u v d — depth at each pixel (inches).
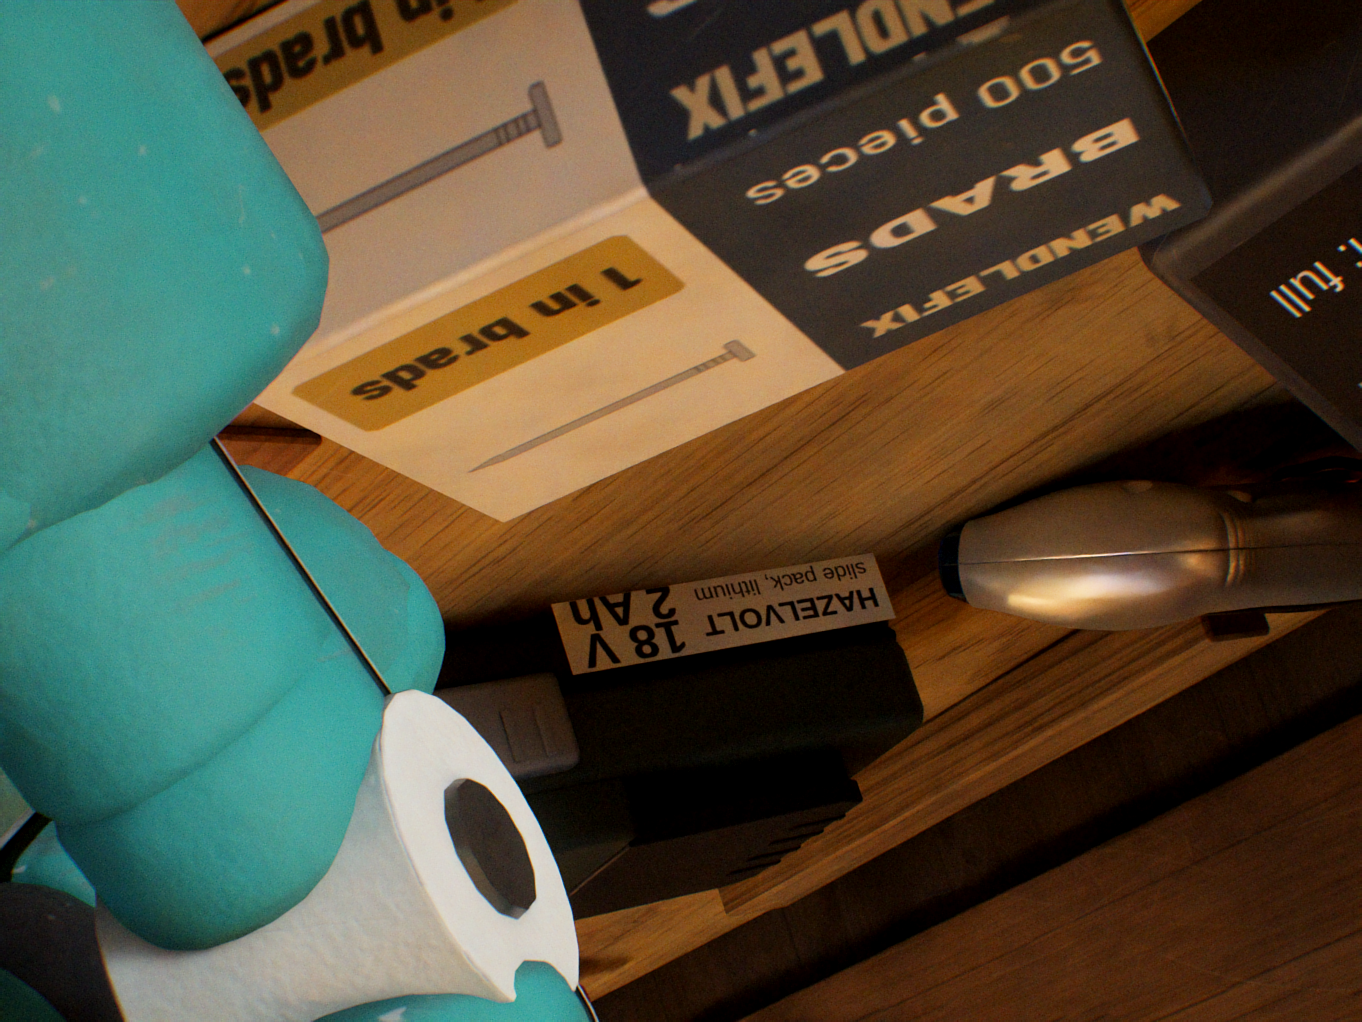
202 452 3.23
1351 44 10.51
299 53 8.65
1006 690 22.96
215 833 3.18
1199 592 16.79
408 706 3.45
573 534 15.46
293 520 5.51
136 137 3.05
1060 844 28.33
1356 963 24.59
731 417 10.32
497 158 8.30
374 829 3.24
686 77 8.11
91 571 3.06
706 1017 33.02
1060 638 22.43
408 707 3.44
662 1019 33.70
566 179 8.20
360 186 8.47
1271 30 10.83
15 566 3.03
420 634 5.70
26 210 2.94
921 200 8.83
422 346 8.66
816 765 17.75
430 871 3.25
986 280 9.76
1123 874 26.85
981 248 9.43
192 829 3.17
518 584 16.05
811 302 9.41
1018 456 16.85
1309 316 11.41
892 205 8.79
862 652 17.56
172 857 3.19
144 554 3.09
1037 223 9.36
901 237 9.09
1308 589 17.57
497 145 8.31
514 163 8.27
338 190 8.49
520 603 16.44
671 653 16.90
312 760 3.23
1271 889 25.37
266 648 3.20
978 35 7.81
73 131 2.98
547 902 3.57
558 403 9.57
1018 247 9.53
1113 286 14.31
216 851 3.19
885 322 9.85
